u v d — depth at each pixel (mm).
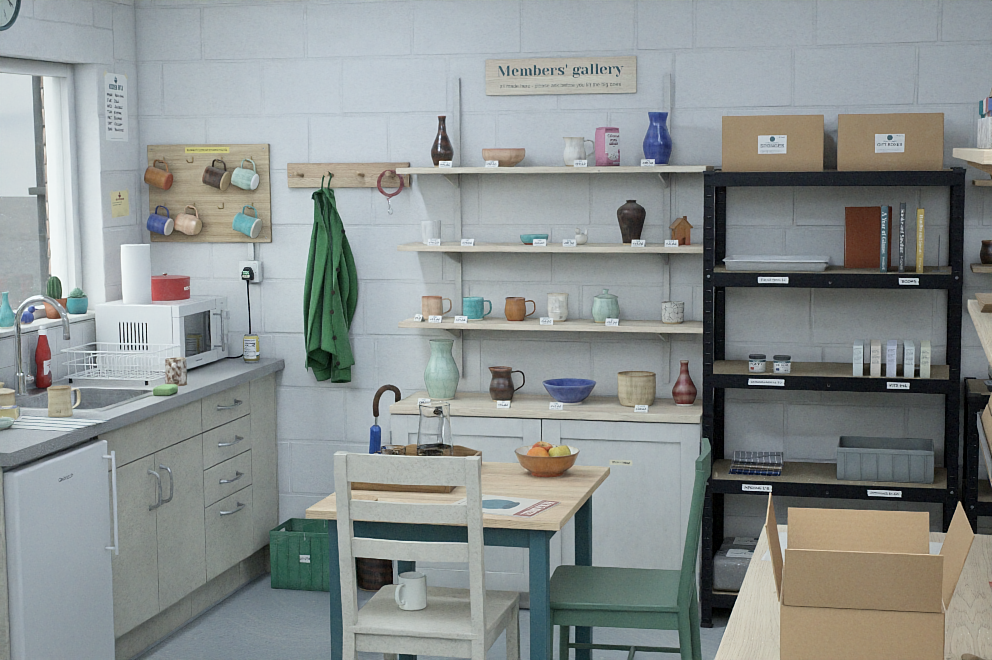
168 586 5770
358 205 6554
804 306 6164
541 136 6337
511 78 6327
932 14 5930
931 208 6008
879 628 2410
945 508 6103
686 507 5977
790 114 6094
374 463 4362
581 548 5186
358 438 6668
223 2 6596
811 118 5738
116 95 6546
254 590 6533
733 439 6287
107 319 6287
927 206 6011
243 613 6210
